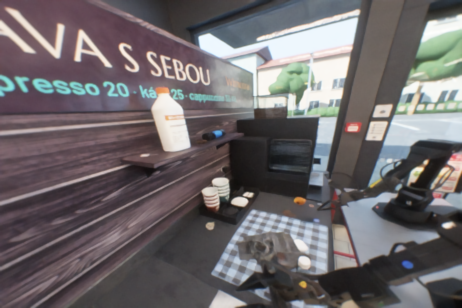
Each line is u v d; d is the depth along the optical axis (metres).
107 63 0.423
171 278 0.544
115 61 0.438
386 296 0.262
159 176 0.625
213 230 0.755
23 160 0.328
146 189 0.584
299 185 0.935
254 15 1.312
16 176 0.324
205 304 0.464
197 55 0.699
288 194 0.997
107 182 0.469
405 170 0.582
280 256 0.595
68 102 0.369
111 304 0.479
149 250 0.627
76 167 0.403
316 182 1.057
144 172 0.567
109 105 0.441
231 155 1.054
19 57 0.303
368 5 1.014
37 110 0.331
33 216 0.352
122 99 0.466
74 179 0.403
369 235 0.632
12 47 0.295
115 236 0.512
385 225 0.678
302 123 0.883
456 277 0.465
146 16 1.344
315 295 0.326
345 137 1.345
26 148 0.329
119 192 0.503
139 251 0.589
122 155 0.494
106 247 0.493
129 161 0.468
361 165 1.388
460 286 0.436
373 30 1.014
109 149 0.461
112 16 0.417
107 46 0.417
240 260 0.593
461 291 0.392
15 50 0.298
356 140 1.321
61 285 0.411
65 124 0.374
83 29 0.373
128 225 0.544
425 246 0.278
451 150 0.524
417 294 0.430
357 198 0.625
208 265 0.583
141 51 0.493
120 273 0.538
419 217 0.657
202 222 0.815
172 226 0.717
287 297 0.337
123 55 0.452
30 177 0.340
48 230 0.376
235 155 1.040
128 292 0.509
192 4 1.397
